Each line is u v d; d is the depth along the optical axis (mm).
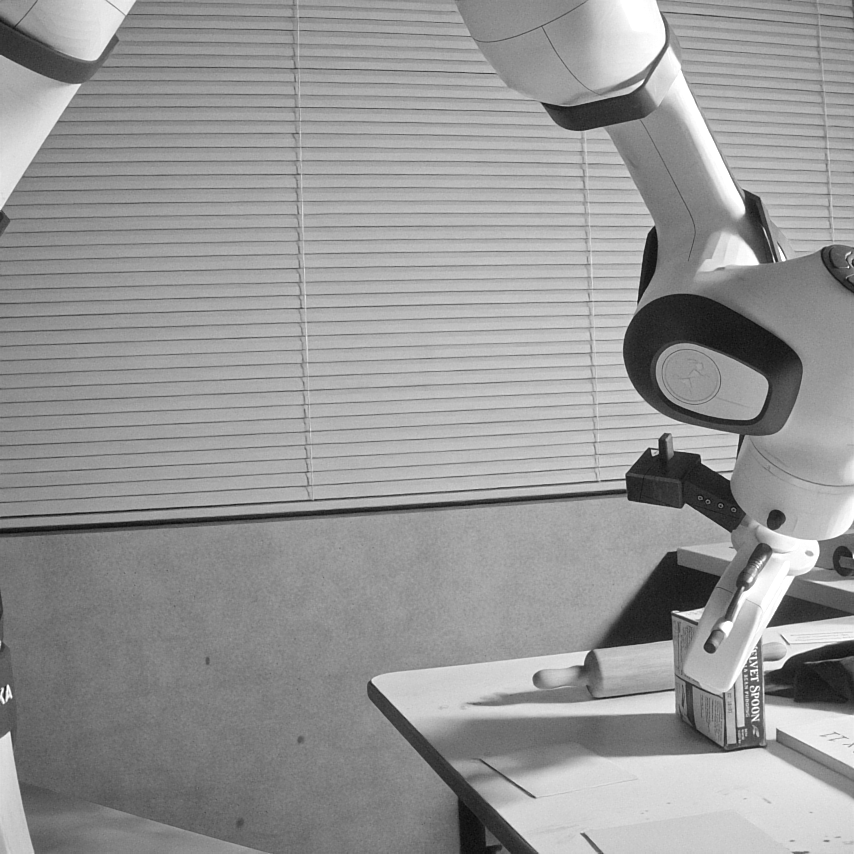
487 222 2061
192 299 1919
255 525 1915
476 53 2059
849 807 749
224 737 1895
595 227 2125
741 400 745
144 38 1892
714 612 784
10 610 1799
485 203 2064
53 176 1857
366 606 1967
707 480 857
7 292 1831
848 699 996
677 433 2163
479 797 816
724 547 2077
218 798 1890
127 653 1852
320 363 1980
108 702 1842
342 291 1986
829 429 748
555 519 2065
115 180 1880
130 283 1885
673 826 735
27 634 1806
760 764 849
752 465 796
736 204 831
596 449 2117
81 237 1863
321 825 1940
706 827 730
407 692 1107
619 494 2157
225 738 1896
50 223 1849
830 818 732
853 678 981
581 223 2111
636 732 948
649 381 763
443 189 2044
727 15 2202
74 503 1857
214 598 1894
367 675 1966
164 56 1906
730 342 732
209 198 1923
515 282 2076
